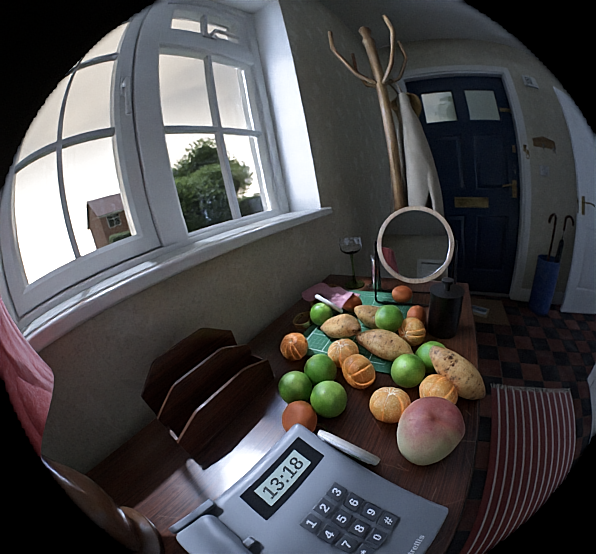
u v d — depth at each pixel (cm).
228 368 34.5
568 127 56.6
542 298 121.7
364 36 51.6
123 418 28.0
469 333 38.2
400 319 38.3
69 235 29.6
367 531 11.8
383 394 26.4
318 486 16.0
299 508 14.0
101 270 36.4
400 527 11.6
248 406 33.1
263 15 48.4
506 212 140.2
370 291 64.2
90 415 22.5
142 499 15.9
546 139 85.4
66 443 16.1
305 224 72.9
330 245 88.7
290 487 15.7
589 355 67.2
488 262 166.5
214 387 32.1
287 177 81.8
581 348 77.1
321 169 78.7
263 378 36.0
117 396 27.7
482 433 71.8
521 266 142.1
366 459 17.7
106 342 27.1
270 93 67.9
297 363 41.5
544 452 43.3
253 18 50.6
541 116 78.1
